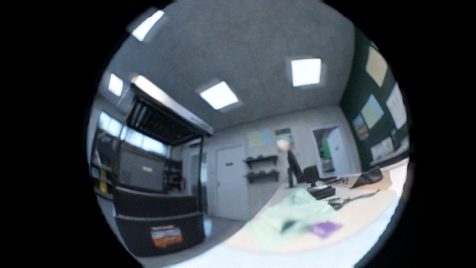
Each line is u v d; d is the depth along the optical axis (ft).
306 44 2.602
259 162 7.829
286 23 1.736
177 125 4.200
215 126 9.733
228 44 2.958
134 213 1.069
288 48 3.084
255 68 4.411
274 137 8.023
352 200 0.432
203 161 16.341
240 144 8.953
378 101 1.528
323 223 0.360
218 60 3.734
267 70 4.528
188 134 5.353
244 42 2.925
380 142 2.026
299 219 0.500
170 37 1.562
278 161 7.300
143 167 2.244
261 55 3.644
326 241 0.190
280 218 0.594
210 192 8.558
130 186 1.419
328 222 0.342
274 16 1.472
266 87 5.731
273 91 6.049
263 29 2.242
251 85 5.558
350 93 4.140
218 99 6.394
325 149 10.222
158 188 2.640
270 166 7.406
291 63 3.904
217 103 6.753
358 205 0.300
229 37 2.601
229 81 5.141
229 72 4.547
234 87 5.616
